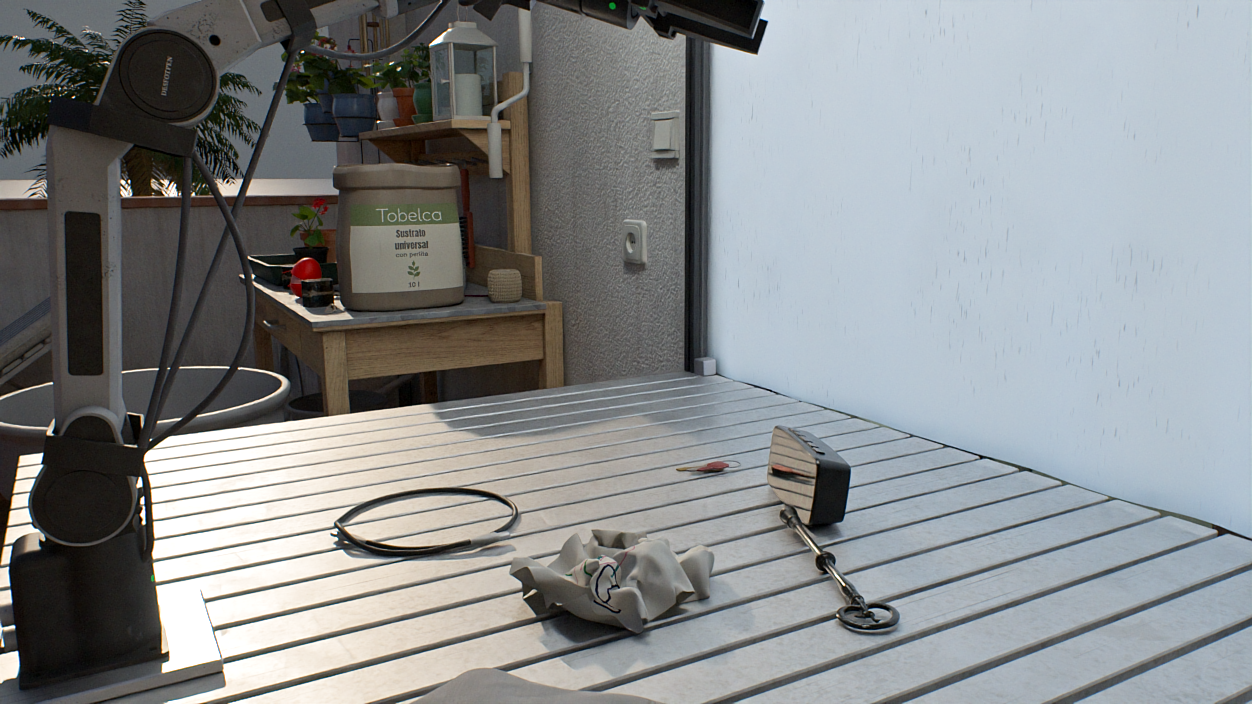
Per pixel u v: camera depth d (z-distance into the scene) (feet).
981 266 3.802
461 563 2.836
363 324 6.295
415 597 2.610
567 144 6.845
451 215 6.706
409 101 8.268
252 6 2.124
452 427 4.352
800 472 3.174
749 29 2.173
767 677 2.190
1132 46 3.168
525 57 6.483
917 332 4.121
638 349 6.247
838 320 4.565
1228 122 2.958
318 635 2.401
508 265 7.490
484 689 1.930
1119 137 3.238
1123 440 3.339
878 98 4.194
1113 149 3.262
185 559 2.877
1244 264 2.960
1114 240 3.290
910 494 3.428
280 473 3.696
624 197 6.201
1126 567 2.839
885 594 2.617
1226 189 2.984
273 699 2.109
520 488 3.507
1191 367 3.135
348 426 4.377
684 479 3.609
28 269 10.945
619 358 6.491
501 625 2.448
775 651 2.308
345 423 4.442
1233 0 2.907
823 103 4.485
